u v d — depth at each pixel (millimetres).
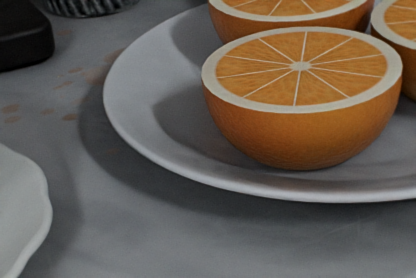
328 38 371
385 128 377
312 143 327
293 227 336
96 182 373
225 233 336
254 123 327
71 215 354
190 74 428
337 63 351
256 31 395
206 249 329
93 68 466
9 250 313
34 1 553
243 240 332
